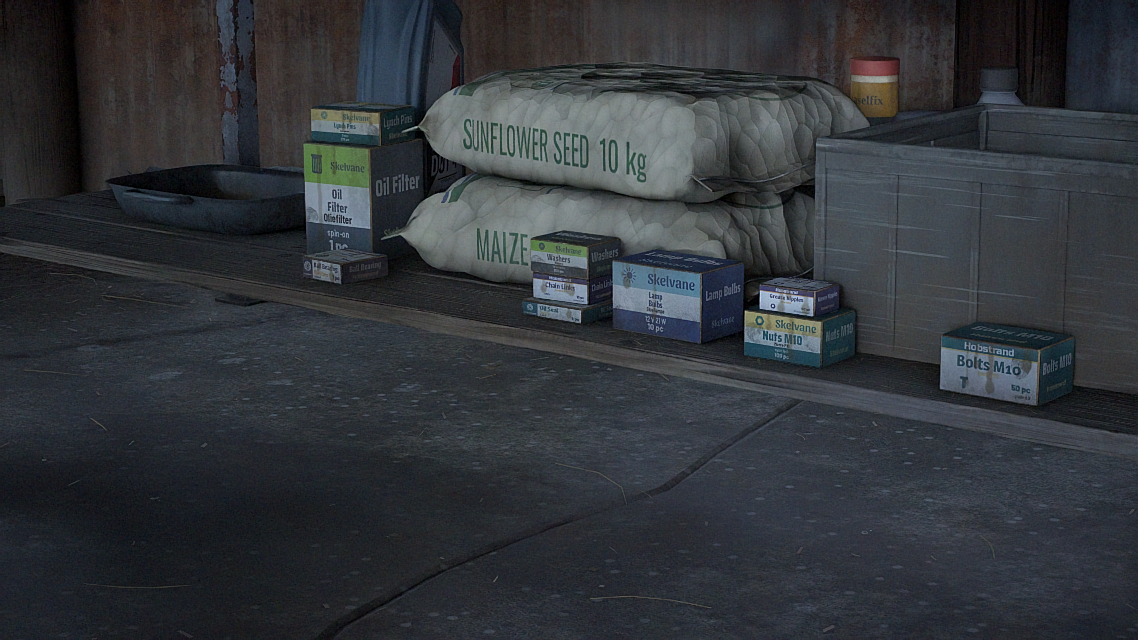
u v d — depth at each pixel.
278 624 1.854
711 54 2.983
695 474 2.291
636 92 2.170
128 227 2.687
